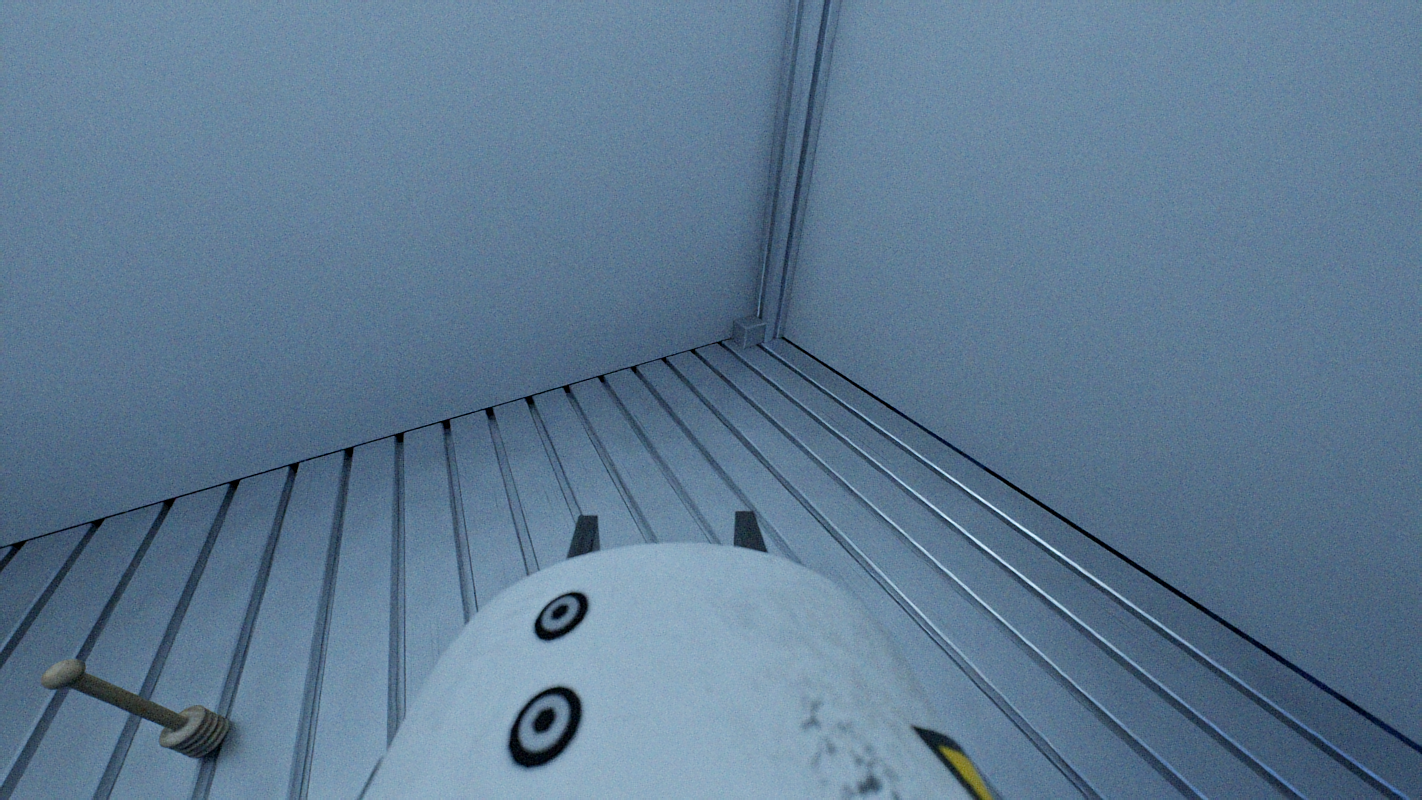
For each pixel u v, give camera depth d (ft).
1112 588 1.109
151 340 1.149
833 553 1.196
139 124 0.952
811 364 2.018
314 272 1.242
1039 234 1.147
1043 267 1.160
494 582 1.131
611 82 1.355
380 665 0.968
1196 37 0.836
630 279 1.761
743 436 1.609
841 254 1.753
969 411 1.460
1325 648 0.912
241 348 1.253
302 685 0.937
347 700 0.913
